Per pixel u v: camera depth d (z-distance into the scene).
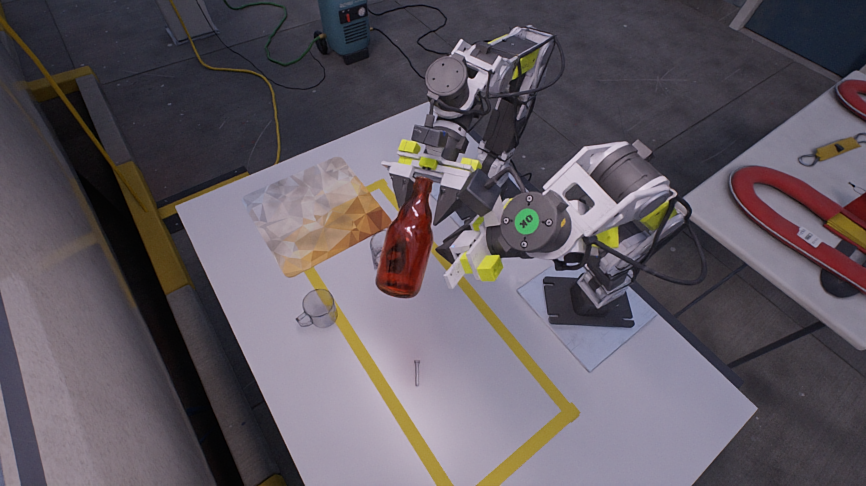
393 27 3.218
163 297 3.510
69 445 0.445
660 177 0.396
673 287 2.032
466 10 3.423
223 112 2.568
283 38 3.054
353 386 0.844
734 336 1.902
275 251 1.012
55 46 2.853
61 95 1.455
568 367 0.890
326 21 2.695
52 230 0.748
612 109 2.791
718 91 2.973
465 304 0.961
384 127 1.286
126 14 3.121
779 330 1.932
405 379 0.858
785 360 1.850
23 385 0.431
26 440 0.392
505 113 0.881
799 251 1.252
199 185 2.217
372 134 1.265
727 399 0.870
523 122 0.898
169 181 2.237
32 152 0.916
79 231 0.905
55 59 2.773
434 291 0.976
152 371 0.839
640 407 0.851
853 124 1.647
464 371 0.874
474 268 0.482
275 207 1.087
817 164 1.502
